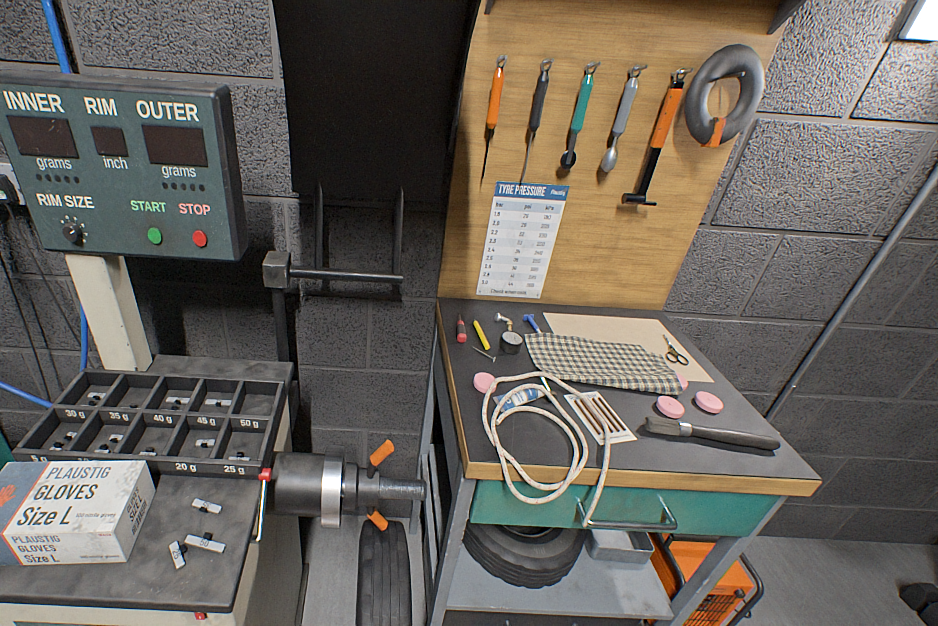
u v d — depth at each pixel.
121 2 0.862
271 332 1.259
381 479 0.901
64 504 0.641
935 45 0.878
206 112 0.666
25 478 0.671
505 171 0.996
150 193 0.731
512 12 0.842
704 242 1.100
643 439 0.795
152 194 0.732
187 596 0.619
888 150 0.980
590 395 0.882
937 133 0.965
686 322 1.220
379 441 1.483
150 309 1.227
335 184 0.952
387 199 1.056
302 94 0.851
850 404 1.366
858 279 1.146
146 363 0.987
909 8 0.850
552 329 1.070
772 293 1.171
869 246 1.099
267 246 1.124
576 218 1.050
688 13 0.839
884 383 1.322
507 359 0.964
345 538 1.616
